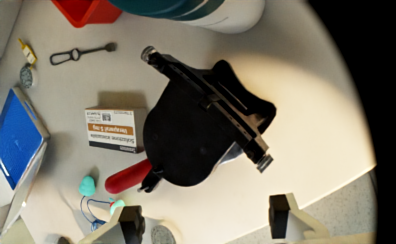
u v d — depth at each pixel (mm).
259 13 186
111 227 151
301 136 215
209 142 214
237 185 308
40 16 477
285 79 207
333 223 740
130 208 160
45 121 597
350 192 642
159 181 275
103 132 432
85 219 608
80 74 462
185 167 244
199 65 289
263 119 220
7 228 621
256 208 293
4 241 2741
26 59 566
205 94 202
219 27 201
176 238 410
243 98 249
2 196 3417
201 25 198
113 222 155
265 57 216
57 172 630
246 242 1159
